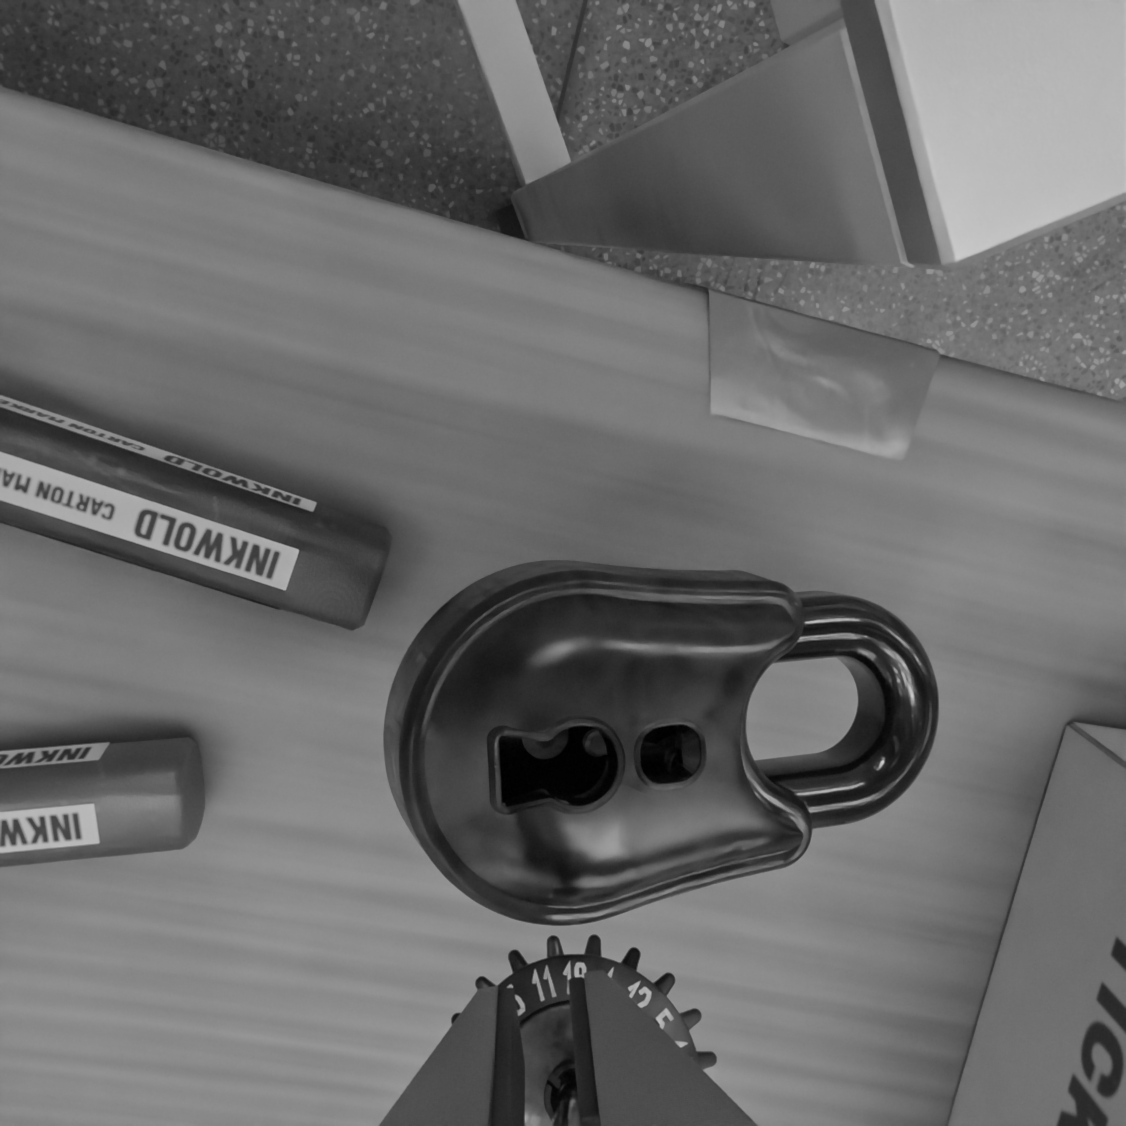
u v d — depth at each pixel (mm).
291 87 973
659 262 1042
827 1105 253
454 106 990
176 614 210
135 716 214
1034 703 234
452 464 209
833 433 215
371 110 984
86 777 200
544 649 152
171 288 196
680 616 159
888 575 224
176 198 193
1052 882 232
